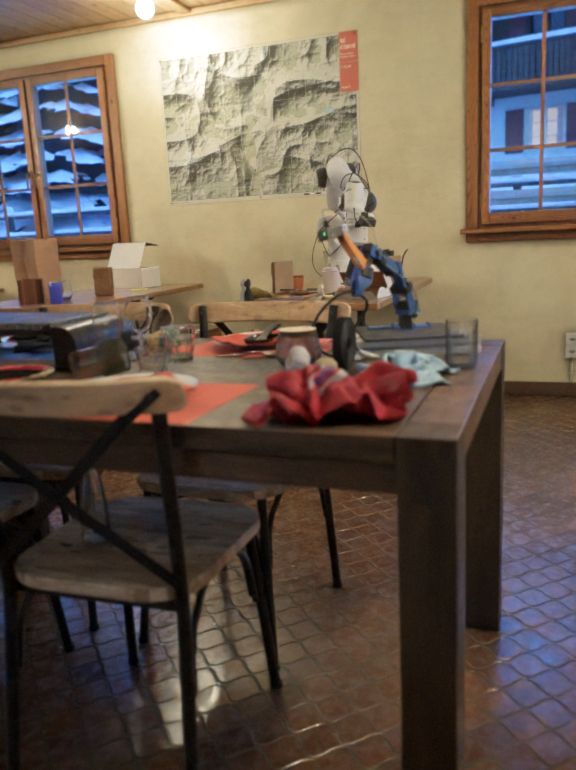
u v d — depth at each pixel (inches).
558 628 74.62
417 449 39.89
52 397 42.34
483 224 170.18
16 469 47.47
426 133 170.65
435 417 43.84
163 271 203.47
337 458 41.73
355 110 175.20
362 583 86.21
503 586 83.82
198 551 54.99
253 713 63.80
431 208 173.95
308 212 184.93
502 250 170.29
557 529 98.43
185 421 45.77
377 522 103.90
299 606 81.72
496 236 169.05
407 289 66.45
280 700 65.38
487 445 70.75
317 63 175.91
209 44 184.59
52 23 189.51
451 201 171.97
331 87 175.97
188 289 189.70
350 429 42.07
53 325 65.39
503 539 96.18
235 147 187.97
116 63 194.83
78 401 42.34
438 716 43.03
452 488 39.66
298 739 60.31
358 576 88.06
